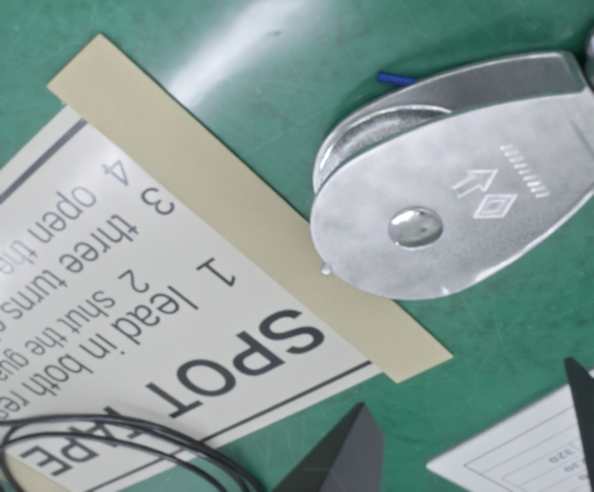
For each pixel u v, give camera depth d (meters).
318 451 0.128
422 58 0.192
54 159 0.222
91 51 0.197
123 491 0.349
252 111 0.207
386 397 0.284
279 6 0.186
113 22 0.192
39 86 0.206
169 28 0.192
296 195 0.225
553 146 0.180
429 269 0.209
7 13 0.191
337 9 0.185
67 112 0.211
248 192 0.224
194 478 0.335
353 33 0.189
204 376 0.283
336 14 0.186
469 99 0.195
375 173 0.189
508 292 0.244
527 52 0.186
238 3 0.186
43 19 0.192
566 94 0.170
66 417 0.292
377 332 0.259
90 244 0.244
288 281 0.247
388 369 0.272
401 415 0.291
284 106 0.205
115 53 0.197
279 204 0.226
